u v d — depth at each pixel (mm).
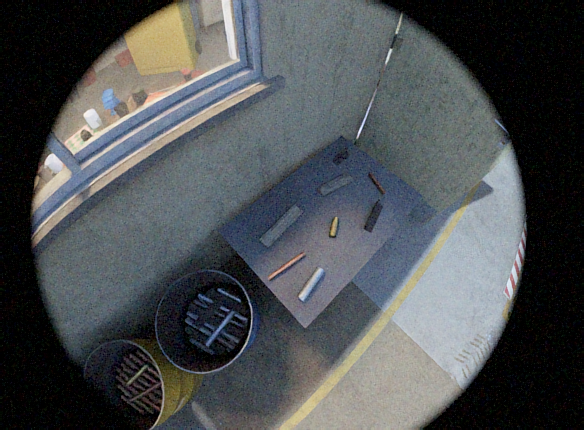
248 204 1235
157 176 671
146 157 561
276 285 937
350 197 1127
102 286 810
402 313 1456
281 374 1305
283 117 915
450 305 1468
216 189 936
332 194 1134
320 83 919
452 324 1410
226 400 1236
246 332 1129
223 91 657
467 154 1132
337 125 1337
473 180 1189
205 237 1150
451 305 1468
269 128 902
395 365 1314
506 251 1639
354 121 1480
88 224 591
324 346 1375
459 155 1176
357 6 696
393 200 1121
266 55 637
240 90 677
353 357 1343
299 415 1201
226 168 888
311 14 613
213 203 991
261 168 1073
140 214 724
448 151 1219
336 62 884
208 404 1223
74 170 490
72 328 813
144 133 571
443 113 1106
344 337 1397
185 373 1053
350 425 1169
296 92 856
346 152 1253
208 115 627
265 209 1096
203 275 1089
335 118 1252
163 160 647
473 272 1569
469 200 1856
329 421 1184
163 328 972
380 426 1156
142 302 1130
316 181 1169
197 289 1241
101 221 621
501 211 1813
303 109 973
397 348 1359
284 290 928
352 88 1138
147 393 965
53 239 491
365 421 1176
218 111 634
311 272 961
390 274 1575
